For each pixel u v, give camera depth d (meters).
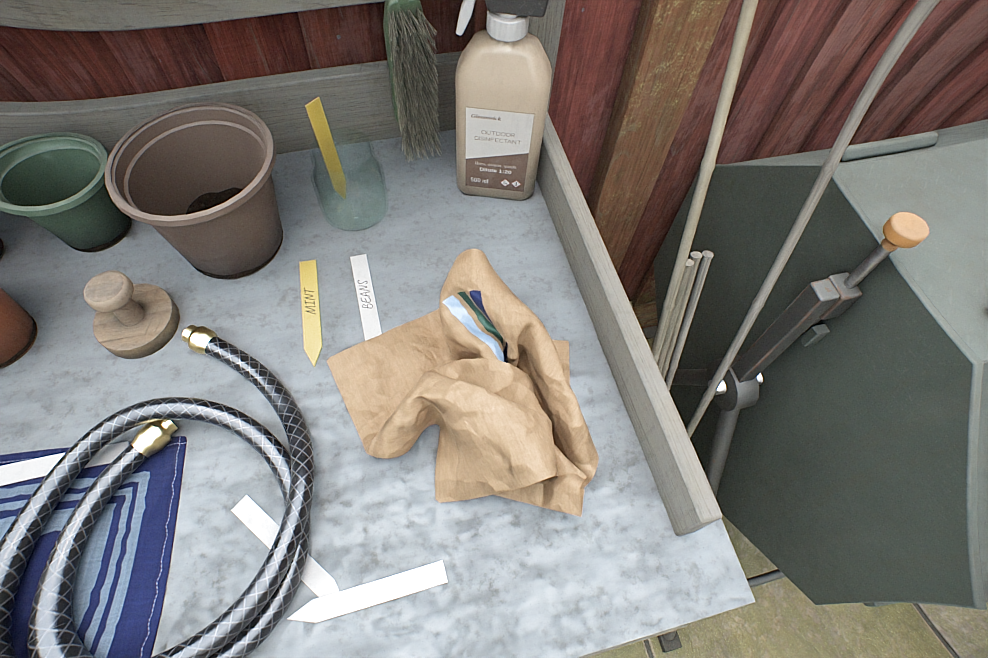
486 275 0.457
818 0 0.766
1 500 0.449
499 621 0.420
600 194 0.974
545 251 0.596
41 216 0.509
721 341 0.847
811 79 0.886
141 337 0.506
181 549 0.435
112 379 0.504
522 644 0.413
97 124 0.564
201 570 0.429
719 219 0.793
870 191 0.577
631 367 0.477
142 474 0.462
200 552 0.435
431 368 0.518
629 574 0.440
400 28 0.513
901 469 0.563
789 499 0.753
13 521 0.426
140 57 0.604
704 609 0.429
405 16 0.518
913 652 1.204
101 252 0.573
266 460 0.457
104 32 0.574
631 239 1.118
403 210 0.616
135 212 0.450
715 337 0.861
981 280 0.524
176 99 0.563
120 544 0.434
